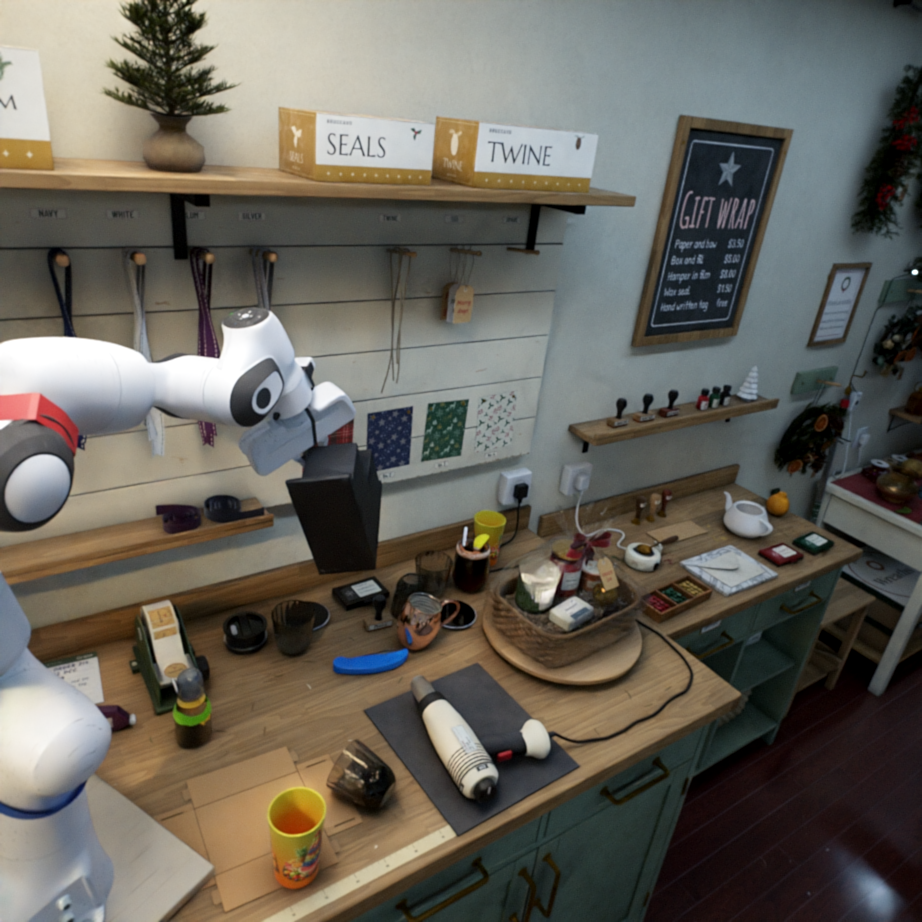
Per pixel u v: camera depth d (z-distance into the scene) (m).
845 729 2.726
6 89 0.890
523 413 1.852
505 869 1.344
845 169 2.200
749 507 2.291
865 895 2.125
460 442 1.774
